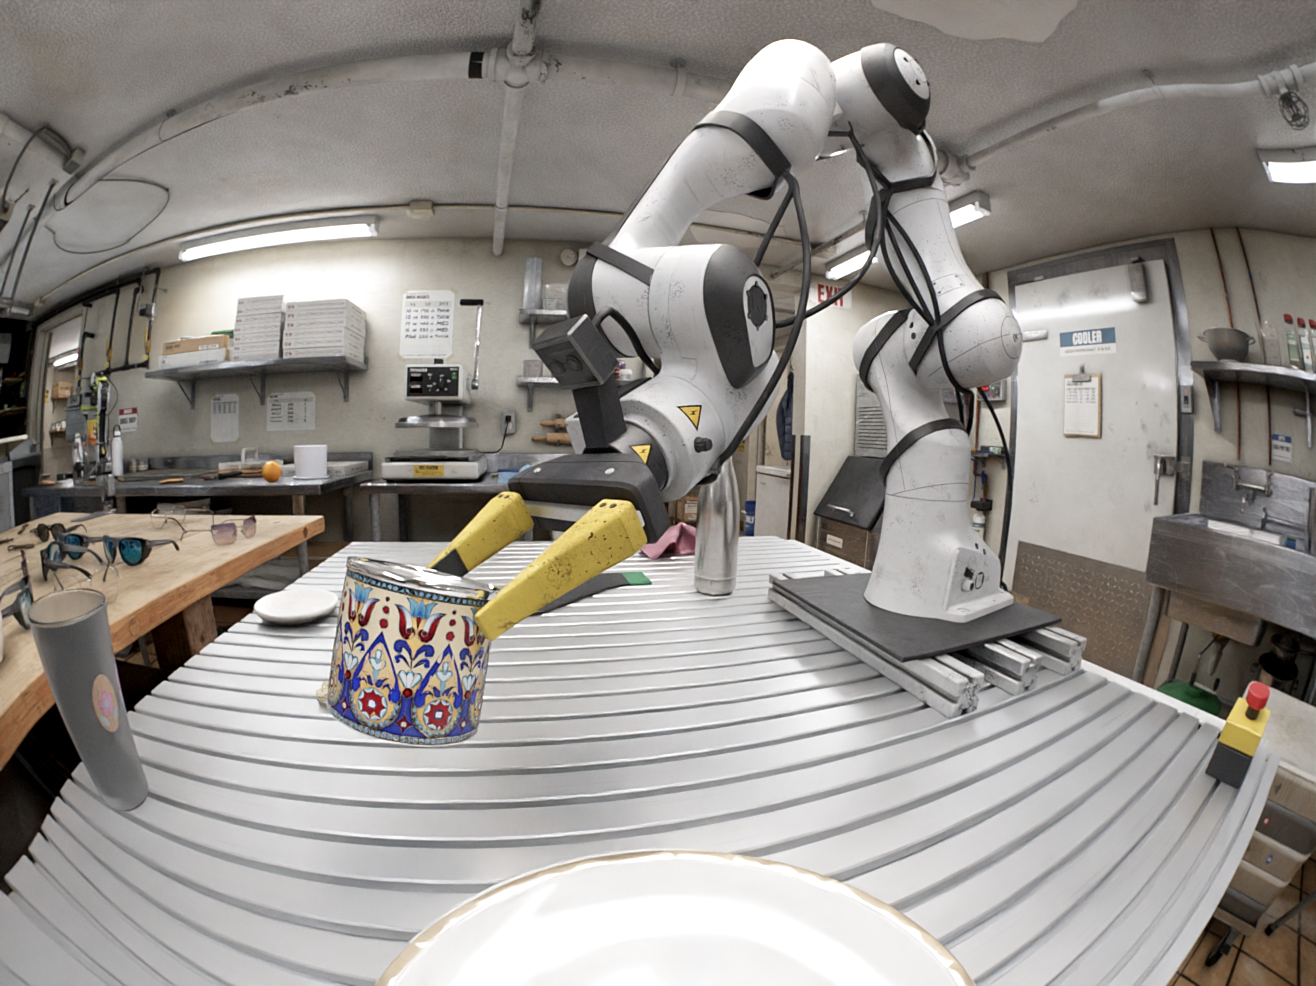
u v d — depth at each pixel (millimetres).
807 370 2989
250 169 1317
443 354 2480
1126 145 874
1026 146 1165
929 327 521
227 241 1809
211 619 819
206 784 249
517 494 360
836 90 453
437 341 2464
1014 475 2338
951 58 876
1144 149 827
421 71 940
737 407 409
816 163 1613
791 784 343
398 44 902
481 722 424
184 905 128
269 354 1958
